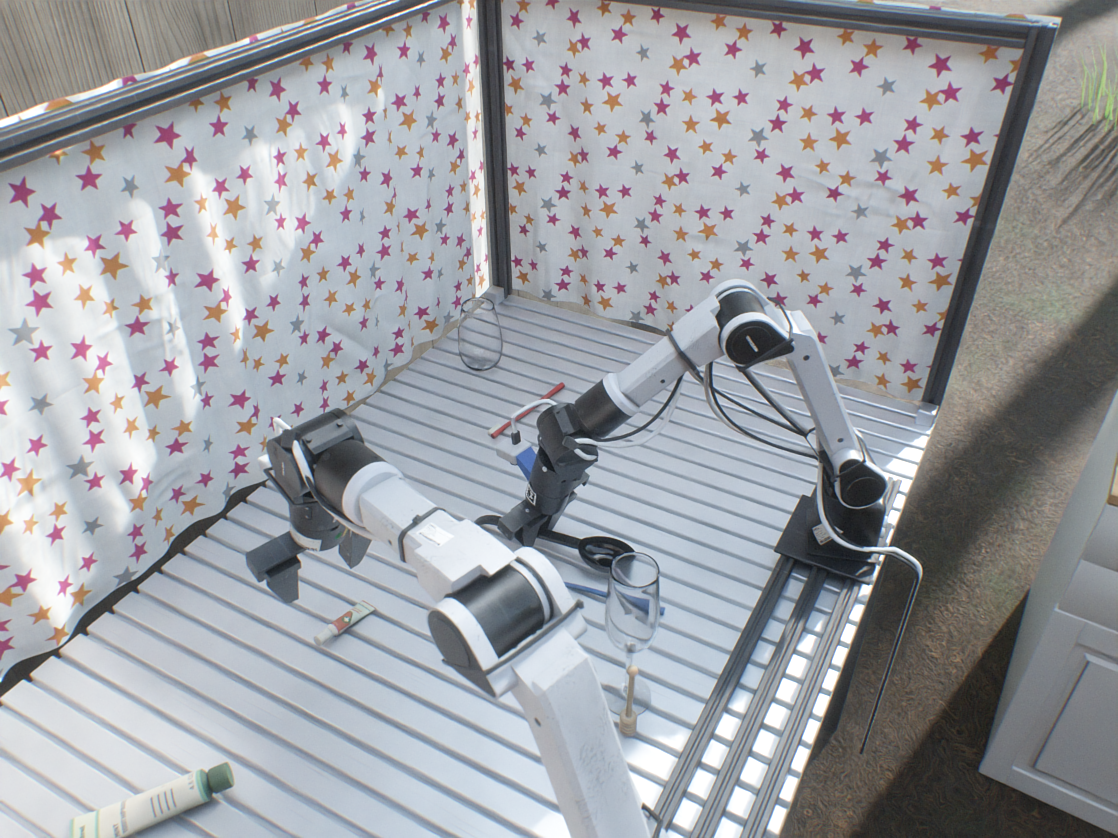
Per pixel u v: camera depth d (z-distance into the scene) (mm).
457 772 1020
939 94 1302
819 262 1525
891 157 1385
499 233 1772
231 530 1331
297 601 1222
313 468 811
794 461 1453
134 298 1131
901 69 1314
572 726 664
